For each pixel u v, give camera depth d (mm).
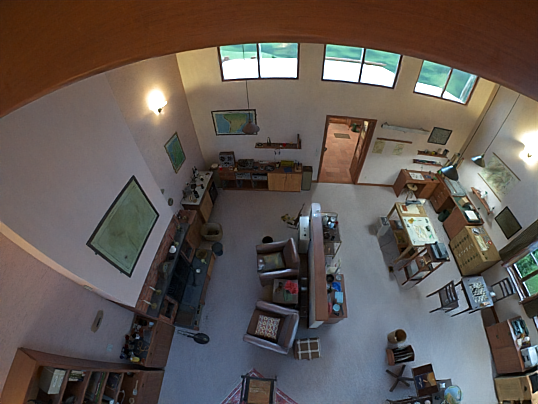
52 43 85
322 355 3116
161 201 2951
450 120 4051
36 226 1050
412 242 3638
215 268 4389
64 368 1174
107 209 1859
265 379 2393
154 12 84
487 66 83
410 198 5696
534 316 2020
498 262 3210
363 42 94
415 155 5050
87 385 1494
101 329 2100
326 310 2773
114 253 1948
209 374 2906
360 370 2863
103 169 1767
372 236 4832
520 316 2333
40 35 77
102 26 85
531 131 2337
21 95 111
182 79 4039
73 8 71
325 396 2622
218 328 3498
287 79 4032
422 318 3346
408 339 3114
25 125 883
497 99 3068
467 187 4400
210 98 4415
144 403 2146
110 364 1993
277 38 99
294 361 3074
